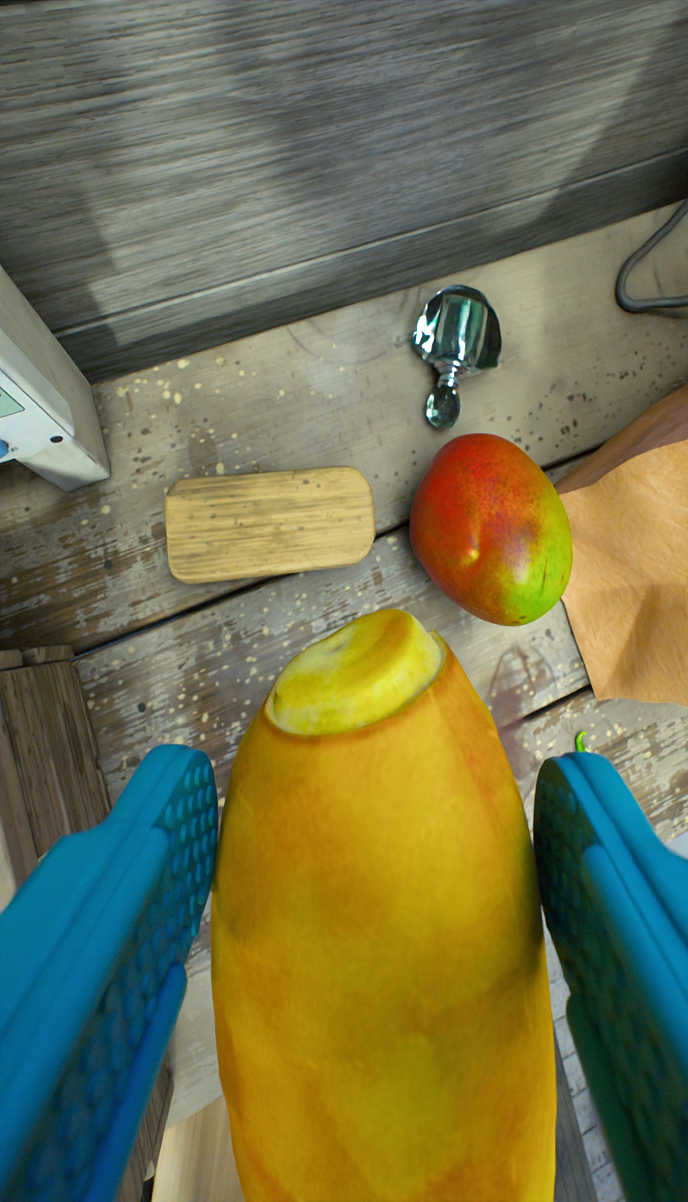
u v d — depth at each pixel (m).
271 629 0.381
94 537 0.364
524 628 0.414
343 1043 0.073
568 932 0.078
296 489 0.342
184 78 0.235
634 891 0.059
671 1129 0.051
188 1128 0.534
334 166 0.314
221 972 0.090
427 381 0.411
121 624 0.364
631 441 0.349
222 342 0.448
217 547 0.332
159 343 0.413
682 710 0.434
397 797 0.075
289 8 0.225
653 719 0.429
